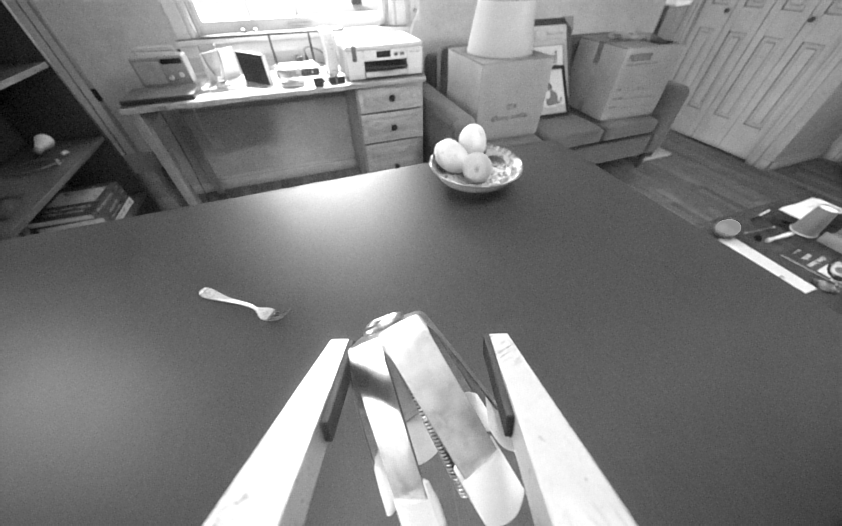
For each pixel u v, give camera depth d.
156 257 0.567
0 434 0.355
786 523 0.293
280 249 0.579
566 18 2.039
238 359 0.419
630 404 0.372
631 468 0.325
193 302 0.490
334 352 0.097
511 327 0.451
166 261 0.559
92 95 1.742
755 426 0.353
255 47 1.831
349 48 1.557
